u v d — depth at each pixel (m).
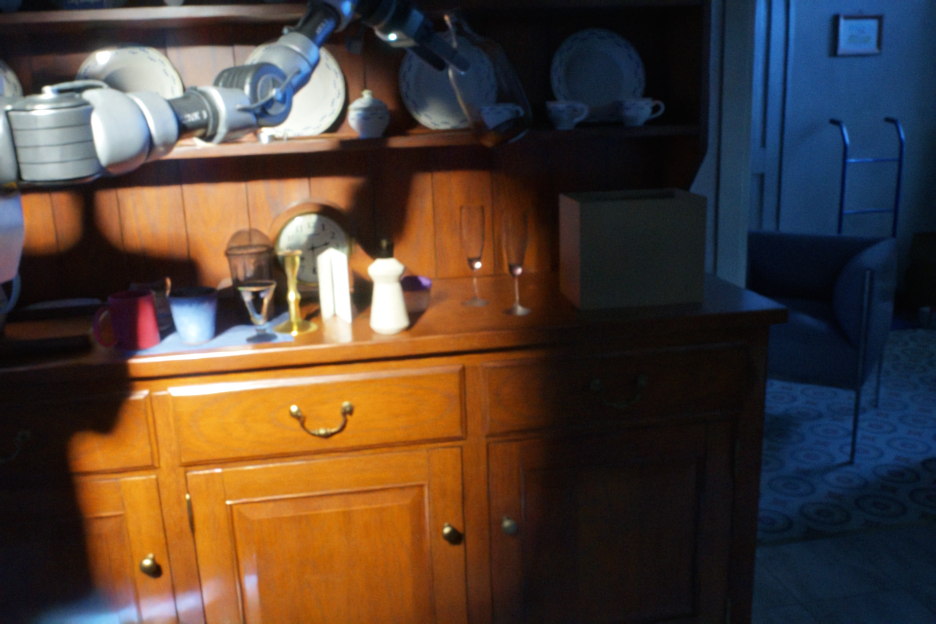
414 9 1.439
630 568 1.750
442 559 1.674
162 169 1.855
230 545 1.596
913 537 2.466
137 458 1.510
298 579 1.636
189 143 1.779
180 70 1.811
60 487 1.517
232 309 1.787
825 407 3.512
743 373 1.668
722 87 2.037
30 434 1.468
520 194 1.996
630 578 1.756
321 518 1.612
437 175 1.954
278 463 1.576
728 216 2.119
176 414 1.502
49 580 1.557
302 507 1.604
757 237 3.565
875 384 3.758
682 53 1.873
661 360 1.627
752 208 4.756
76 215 1.850
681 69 1.886
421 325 1.602
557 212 2.021
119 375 1.456
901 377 3.834
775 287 3.465
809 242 3.434
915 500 2.688
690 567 1.779
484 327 1.571
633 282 1.671
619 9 1.784
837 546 2.439
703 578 1.784
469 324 1.596
